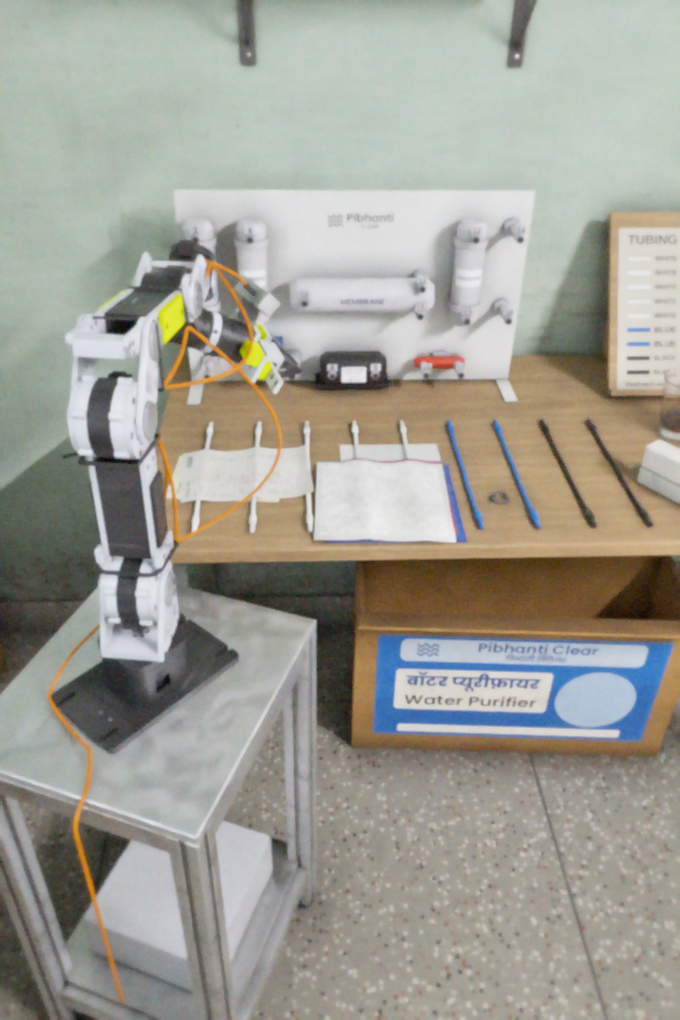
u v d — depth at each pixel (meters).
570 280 1.673
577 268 1.660
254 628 1.157
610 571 1.846
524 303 1.697
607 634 1.509
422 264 1.497
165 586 0.980
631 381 1.573
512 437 1.459
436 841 1.670
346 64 1.433
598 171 1.554
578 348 1.761
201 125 1.478
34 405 1.782
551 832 1.690
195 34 1.397
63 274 1.621
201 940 1.022
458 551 1.206
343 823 1.700
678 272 1.565
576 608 1.911
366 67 1.437
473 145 1.518
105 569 0.970
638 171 1.557
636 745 1.826
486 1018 1.403
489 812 1.726
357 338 1.574
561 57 1.442
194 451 1.406
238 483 1.325
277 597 2.115
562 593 1.886
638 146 1.532
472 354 1.604
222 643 1.118
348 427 1.480
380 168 1.534
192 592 1.217
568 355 1.741
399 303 1.467
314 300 1.457
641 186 1.573
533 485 1.334
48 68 1.417
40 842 1.657
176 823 0.906
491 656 1.680
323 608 2.144
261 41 1.407
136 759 0.974
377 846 1.659
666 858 1.648
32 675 1.080
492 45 1.426
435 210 1.443
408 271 1.503
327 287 1.454
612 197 1.583
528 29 1.415
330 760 1.826
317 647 2.110
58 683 1.069
